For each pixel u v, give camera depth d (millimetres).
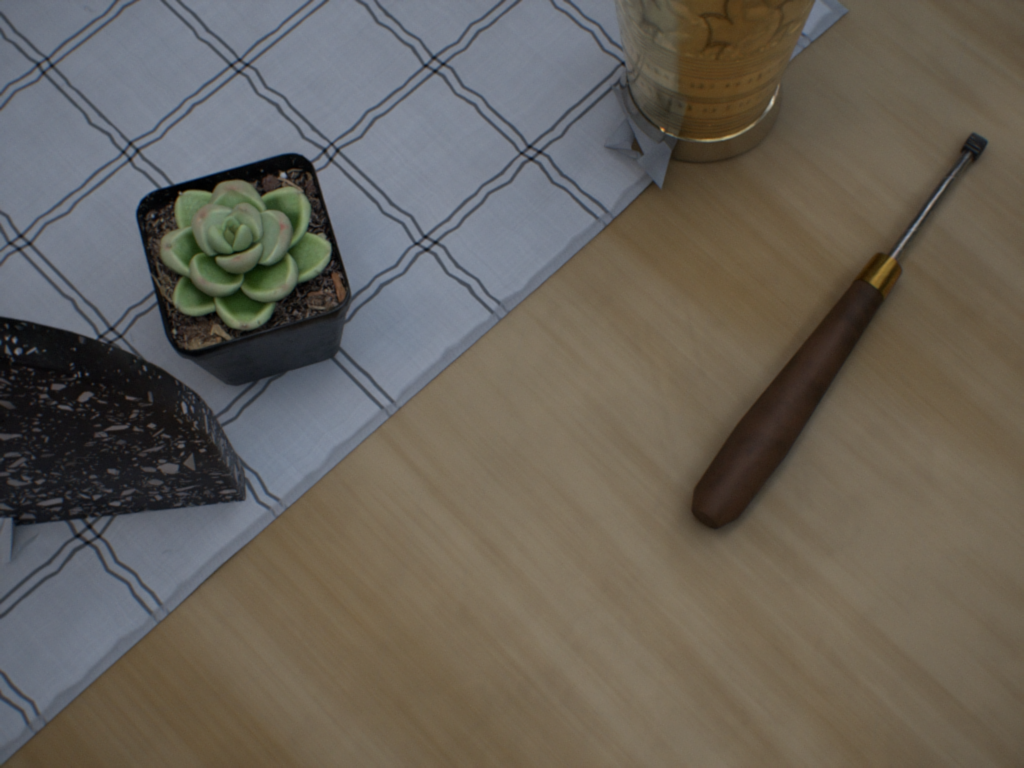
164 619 546
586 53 615
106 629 545
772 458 544
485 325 578
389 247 590
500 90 610
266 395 571
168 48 621
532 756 527
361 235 592
